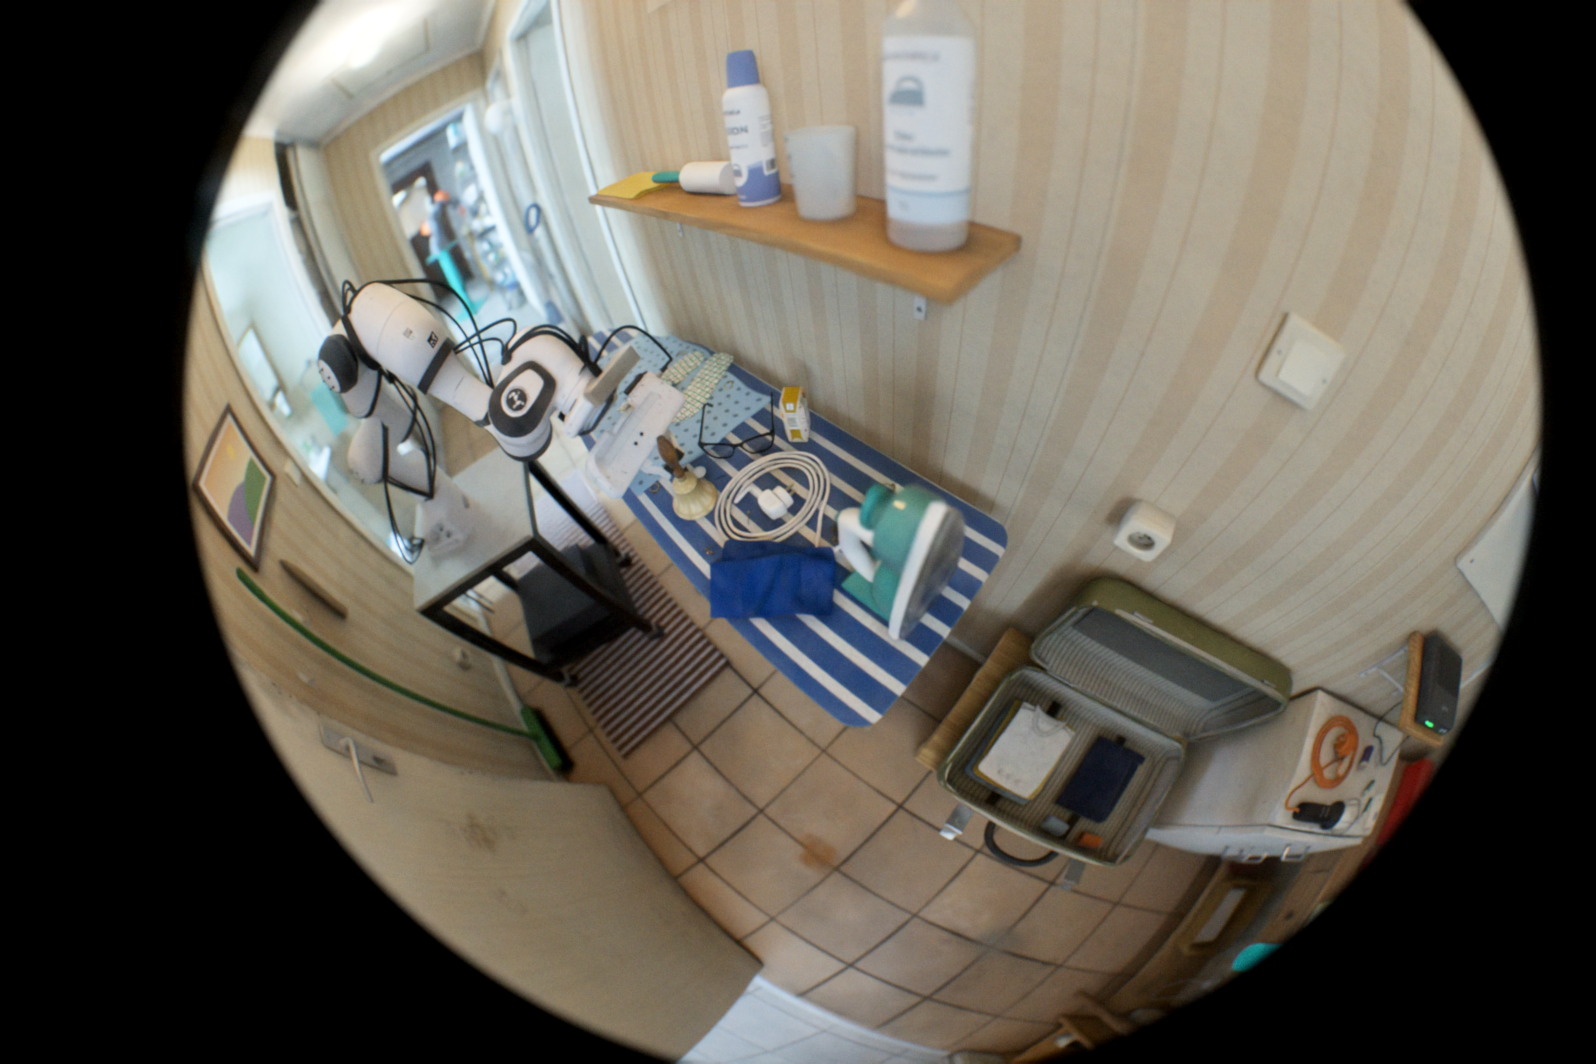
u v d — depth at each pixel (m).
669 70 0.534
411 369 0.351
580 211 1.632
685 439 0.774
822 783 0.942
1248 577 0.384
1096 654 0.696
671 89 0.564
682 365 0.934
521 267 2.637
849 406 0.801
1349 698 0.249
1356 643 0.241
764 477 0.708
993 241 0.371
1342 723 0.224
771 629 0.523
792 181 0.543
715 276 0.848
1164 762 0.549
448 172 3.300
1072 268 0.372
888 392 0.695
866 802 0.894
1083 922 0.436
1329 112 0.109
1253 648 0.417
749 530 0.636
